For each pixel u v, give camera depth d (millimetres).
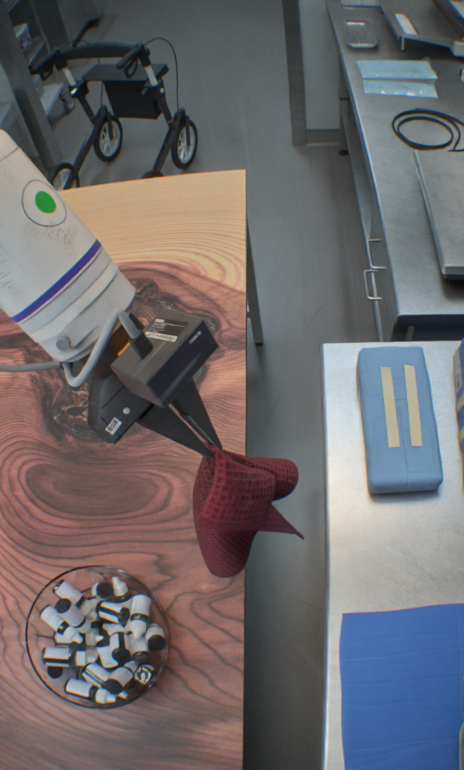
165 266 1328
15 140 2596
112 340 459
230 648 862
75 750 776
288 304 2258
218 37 3721
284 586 1677
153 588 932
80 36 4051
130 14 4272
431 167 1205
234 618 889
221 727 787
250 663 1555
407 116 1447
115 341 460
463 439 889
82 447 1096
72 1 3709
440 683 715
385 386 941
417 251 1165
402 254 1164
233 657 853
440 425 947
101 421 473
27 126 2715
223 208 1416
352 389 1006
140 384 400
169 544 973
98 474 1061
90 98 3407
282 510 1814
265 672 1535
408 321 1099
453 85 1536
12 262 396
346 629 784
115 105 2576
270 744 1405
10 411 1161
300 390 2044
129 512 1013
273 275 2348
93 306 431
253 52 3509
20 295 411
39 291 410
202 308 1246
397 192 1272
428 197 1151
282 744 1401
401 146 1370
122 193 1502
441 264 1059
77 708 820
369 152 1365
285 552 1737
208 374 1154
